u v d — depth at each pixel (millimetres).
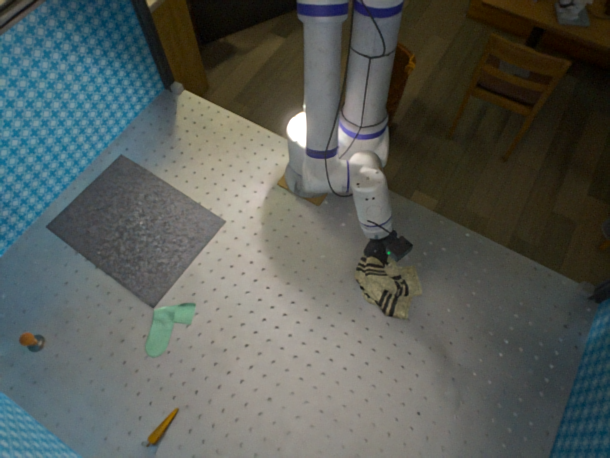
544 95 2327
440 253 1607
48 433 1318
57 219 1672
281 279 1566
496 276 1574
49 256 1609
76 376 1421
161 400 1388
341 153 1504
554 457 1277
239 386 1406
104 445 1331
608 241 2461
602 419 1147
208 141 1837
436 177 2759
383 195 1235
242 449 1325
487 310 1512
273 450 1324
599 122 2950
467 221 2621
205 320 1501
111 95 1714
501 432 1342
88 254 1607
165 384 1409
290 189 1711
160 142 1836
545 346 1456
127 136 1851
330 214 1681
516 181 2744
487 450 1320
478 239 1631
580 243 2553
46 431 1324
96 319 1504
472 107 3010
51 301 1533
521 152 2842
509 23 3278
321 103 1205
